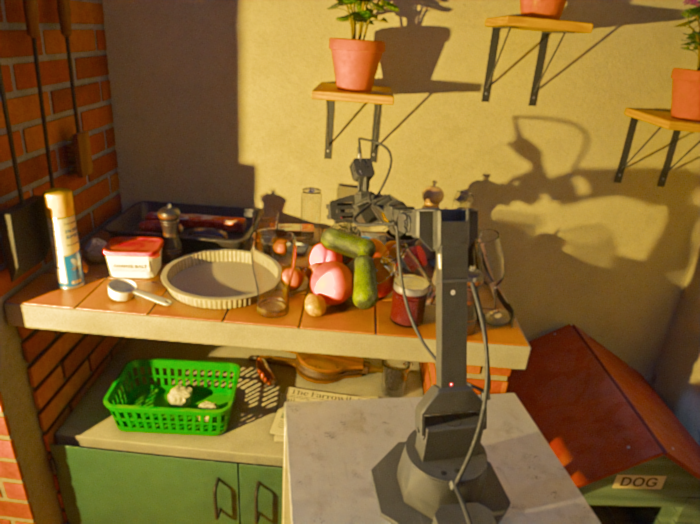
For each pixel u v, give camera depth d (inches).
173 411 51.74
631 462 47.35
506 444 36.38
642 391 61.69
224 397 59.90
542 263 66.36
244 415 57.53
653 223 63.53
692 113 50.59
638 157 60.43
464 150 61.16
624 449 48.84
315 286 46.02
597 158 60.73
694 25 54.44
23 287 46.94
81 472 52.83
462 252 29.44
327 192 63.98
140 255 48.17
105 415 55.81
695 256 64.84
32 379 48.49
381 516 30.12
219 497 53.18
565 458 51.35
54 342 52.13
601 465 48.68
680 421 64.95
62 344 53.28
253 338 44.03
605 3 54.13
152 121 61.46
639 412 51.87
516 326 46.04
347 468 33.49
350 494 31.57
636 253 65.21
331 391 62.45
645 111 56.08
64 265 45.76
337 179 63.27
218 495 53.07
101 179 60.13
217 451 52.43
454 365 29.68
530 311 69.17
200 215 62.49
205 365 59.39
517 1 54.54
